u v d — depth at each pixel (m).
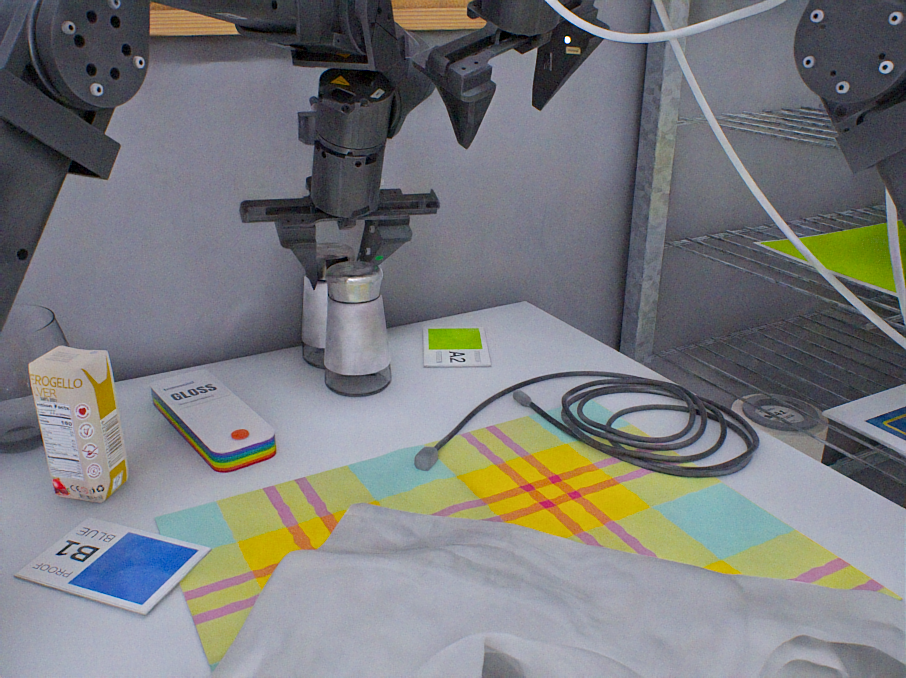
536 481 0.620
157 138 0.731
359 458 0.650
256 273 0.818
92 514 0.580
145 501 0.595
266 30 0.566
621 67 0.947
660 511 0.584
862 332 1.361
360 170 0.661
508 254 0.959
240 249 0.802
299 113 0.740
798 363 1.063
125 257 0.753
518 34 0.607
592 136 0.960
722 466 0.629
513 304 0.967
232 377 0.784
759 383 1.273
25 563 0.531
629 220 1.032
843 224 1.240
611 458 0.651
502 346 0.854
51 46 0.366
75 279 0.738
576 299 1.034
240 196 0.785
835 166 1.186
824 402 1.376
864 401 0.952
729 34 1.008
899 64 0.376
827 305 1.289
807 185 1.171
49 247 0.719
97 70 0.389
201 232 0.778
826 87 0.402
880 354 1.409
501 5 0.579
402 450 0.657
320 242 0.840
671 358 1.156
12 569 0.525
